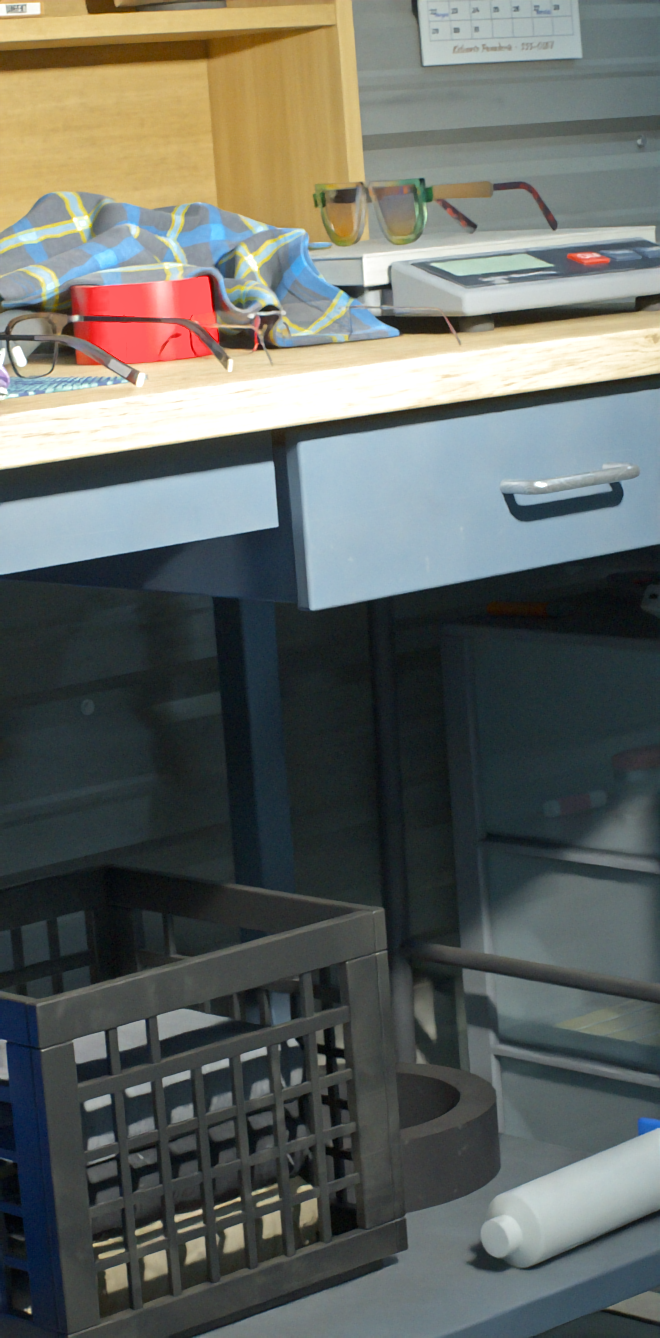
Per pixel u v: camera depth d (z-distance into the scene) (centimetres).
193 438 213.3
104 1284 247.8
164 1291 253.4
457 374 227.7
